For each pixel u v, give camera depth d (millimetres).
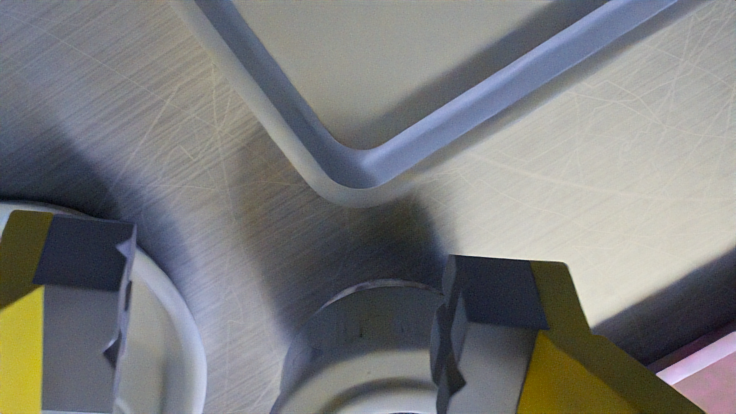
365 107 321
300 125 314
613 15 310
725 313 353
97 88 319
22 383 136
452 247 341
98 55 315
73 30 312
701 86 325
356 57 315
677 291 350
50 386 141
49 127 323
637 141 331
